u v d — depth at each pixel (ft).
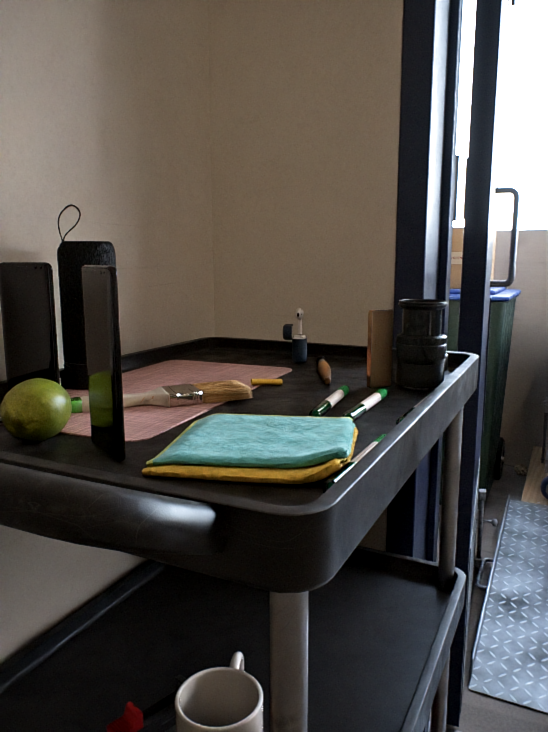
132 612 2.910
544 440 8.654
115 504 0.941
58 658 2.577
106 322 1.557
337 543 1.194
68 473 1.338
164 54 3.161
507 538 6.590
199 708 1.966
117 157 2.903
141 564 3.323
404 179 3.130
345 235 3.334
